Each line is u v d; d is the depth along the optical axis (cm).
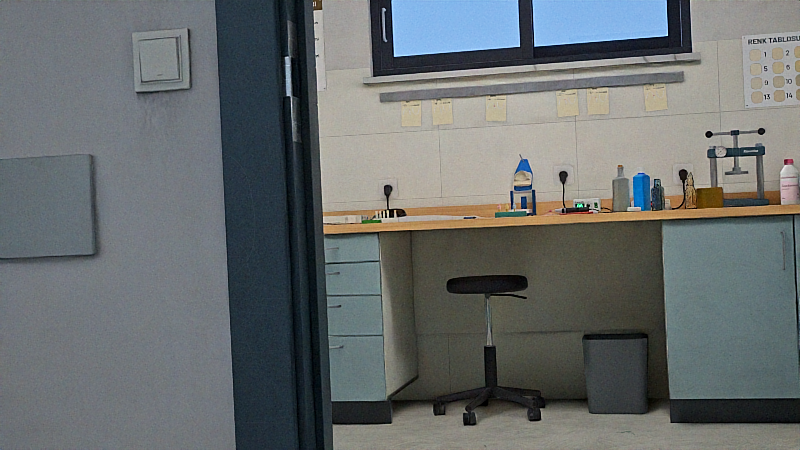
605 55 473.4
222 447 147.7
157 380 149.7
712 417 408.2
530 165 477.0
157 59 147.4
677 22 469.5
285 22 144.7
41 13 152.7
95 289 151.6
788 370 395.6
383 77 488.0
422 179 487.9
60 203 151.2
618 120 468.2
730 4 457.1
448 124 484.8
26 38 153.2
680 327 403.8
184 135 148.2
